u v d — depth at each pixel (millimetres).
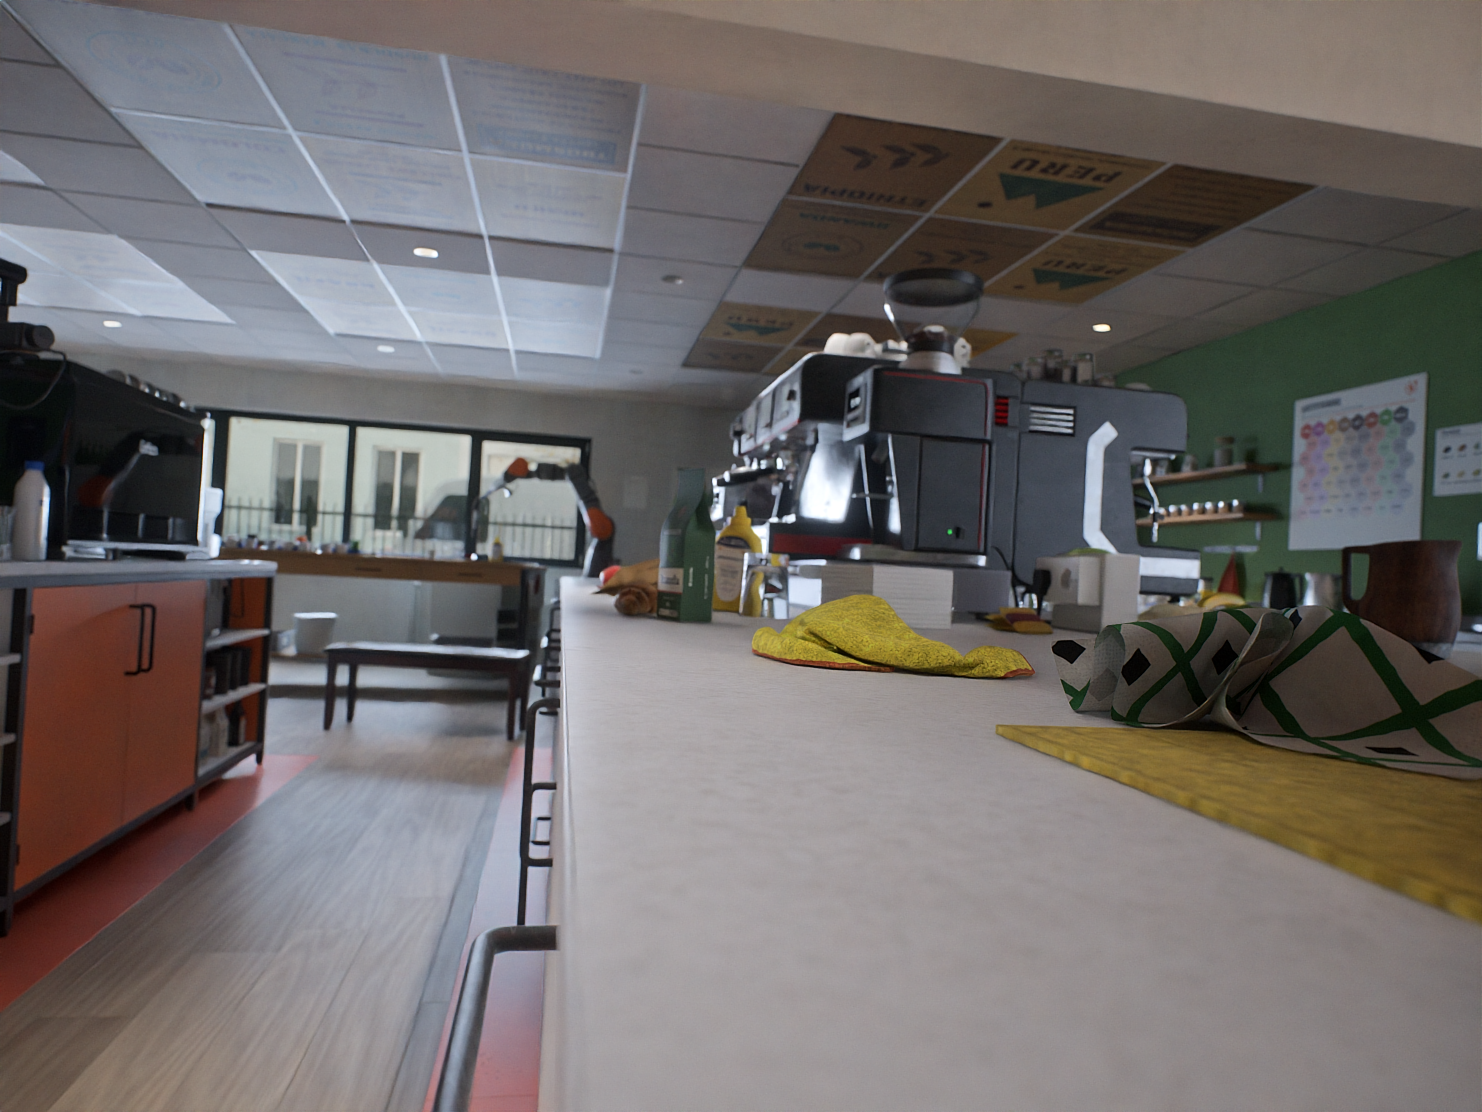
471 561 6620
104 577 2673
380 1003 2057
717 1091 131
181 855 2951
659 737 405
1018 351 6199
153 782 3088
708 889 215
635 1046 143
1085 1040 152
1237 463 5205
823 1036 149
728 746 393
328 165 3835
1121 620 1646
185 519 3393
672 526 1353
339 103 3296
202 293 5871
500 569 6687
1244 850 273
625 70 2164
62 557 2607
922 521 1982
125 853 2938
